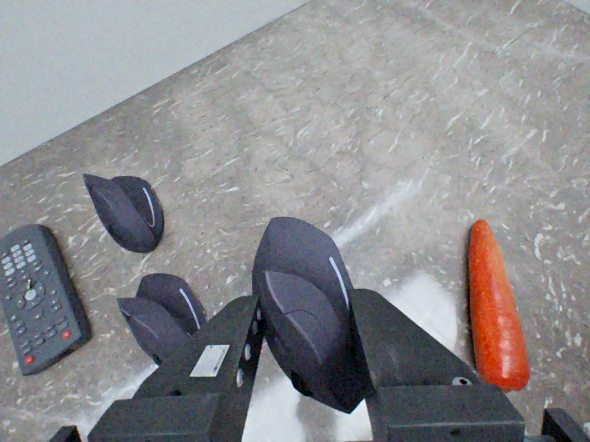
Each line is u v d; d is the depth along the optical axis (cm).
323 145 39.4
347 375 14.6
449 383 9.8
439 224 34.1
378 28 47.1
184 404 9.1
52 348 29.7
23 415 29.8
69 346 29.8
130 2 36.6
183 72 46.7
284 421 27.9
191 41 44.4
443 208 34.8
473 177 36.0
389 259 33.0
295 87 43.7
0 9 30.7
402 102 41.2
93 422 29.1
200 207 37.3
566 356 28.2
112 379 30.4
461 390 8.7
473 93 40.8
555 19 45.0
